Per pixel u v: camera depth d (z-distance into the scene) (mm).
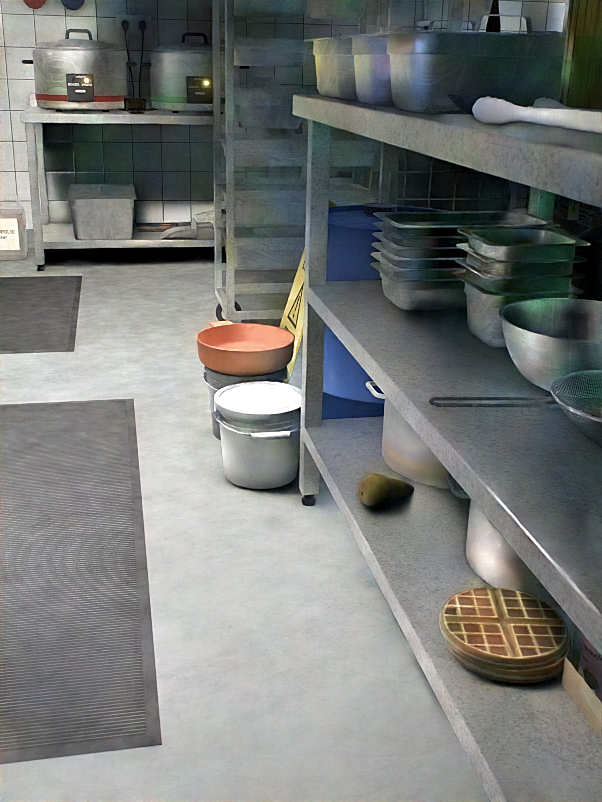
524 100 1211
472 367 1415
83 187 4618
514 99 1207
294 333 2601
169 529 1976
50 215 4786
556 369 1248
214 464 2299
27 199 4736
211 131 4800
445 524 1604
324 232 1876
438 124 1024
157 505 2081
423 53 1161
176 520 2015
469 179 5170
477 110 1004
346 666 1541
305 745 1360
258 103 2950
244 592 1748
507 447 1120
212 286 4113
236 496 2133
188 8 4573
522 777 1036
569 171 735
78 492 2124
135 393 2774
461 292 1726
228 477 2207
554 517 948
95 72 4125
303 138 3335
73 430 2478
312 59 4776
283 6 2870
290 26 4698
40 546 1884
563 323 1431
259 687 1484
